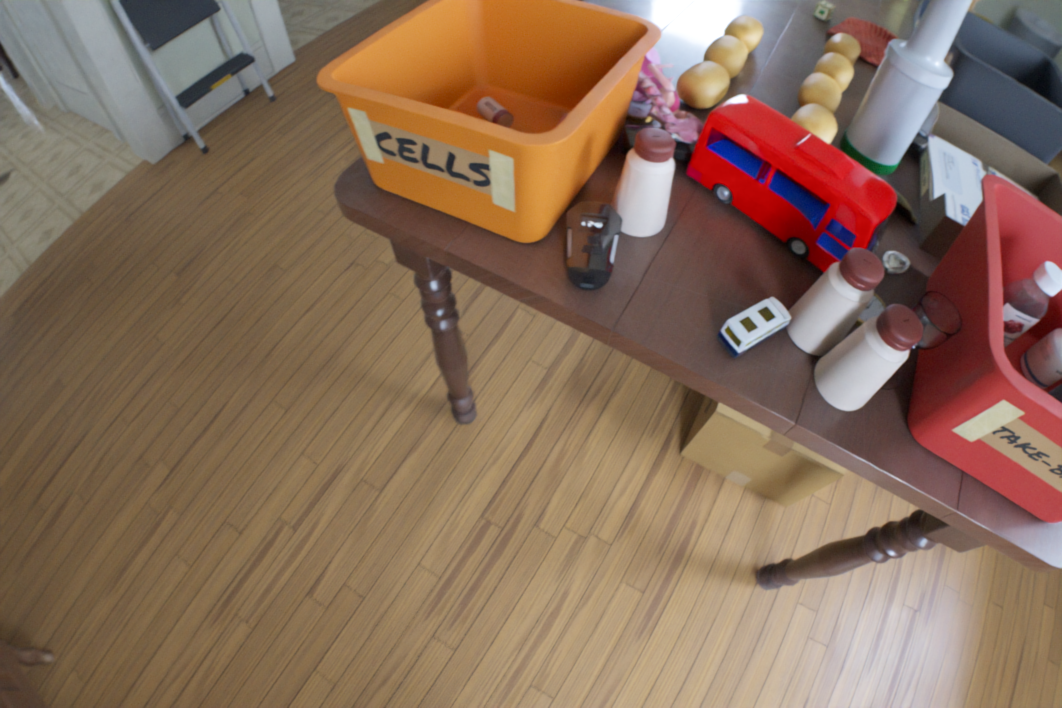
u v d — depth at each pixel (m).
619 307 0.485
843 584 1.026
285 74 2.087
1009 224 0.414
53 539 1.029
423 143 0.453
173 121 1.767
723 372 0.451
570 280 0.486
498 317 1.391
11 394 1.241
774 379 0.447
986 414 0.324
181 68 1.684
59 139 1.967
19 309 1.414
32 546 1.012
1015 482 0.354
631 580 1.051
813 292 0.431
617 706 0.916
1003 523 0.368
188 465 1.160
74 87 1.816
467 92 0.657
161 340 1.348
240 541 1.072
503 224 0.506
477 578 1.053
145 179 1.736
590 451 1.203
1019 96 0.555
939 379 0.381
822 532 1.092
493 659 0.967
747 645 0.970
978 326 0.339
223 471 1.156
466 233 0.531
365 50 0.470
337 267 1.479
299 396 1.265
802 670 0.934
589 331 0.493
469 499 1.142
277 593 1.018
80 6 1.177
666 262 0.514
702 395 1.277
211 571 1.031
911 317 0.352
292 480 1.153
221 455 1.177
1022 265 0.430
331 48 2.200
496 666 0.959
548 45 0.578
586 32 0.542
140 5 1.344
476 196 0.487
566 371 1.310
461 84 0.639
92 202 1.685
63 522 1.056
